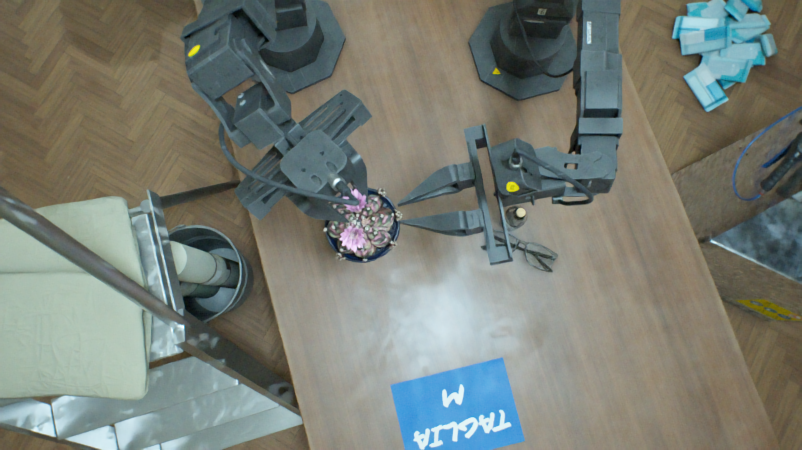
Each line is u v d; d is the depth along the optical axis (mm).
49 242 580
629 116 1058
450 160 1045
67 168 1825
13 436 1676
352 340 987
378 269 1009
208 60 437
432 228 587
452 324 991
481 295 1000
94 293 829
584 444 953
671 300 996
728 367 975
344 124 530
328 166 432
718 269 1494
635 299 997
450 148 1049
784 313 1573
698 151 1821
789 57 1878
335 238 660
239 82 456
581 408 964
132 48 1900
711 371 974
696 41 1833
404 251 1015
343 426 961
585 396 968
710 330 986
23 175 1821
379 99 1068
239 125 460
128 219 861
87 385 814
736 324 1721
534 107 1063
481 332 988
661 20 1905
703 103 1833
